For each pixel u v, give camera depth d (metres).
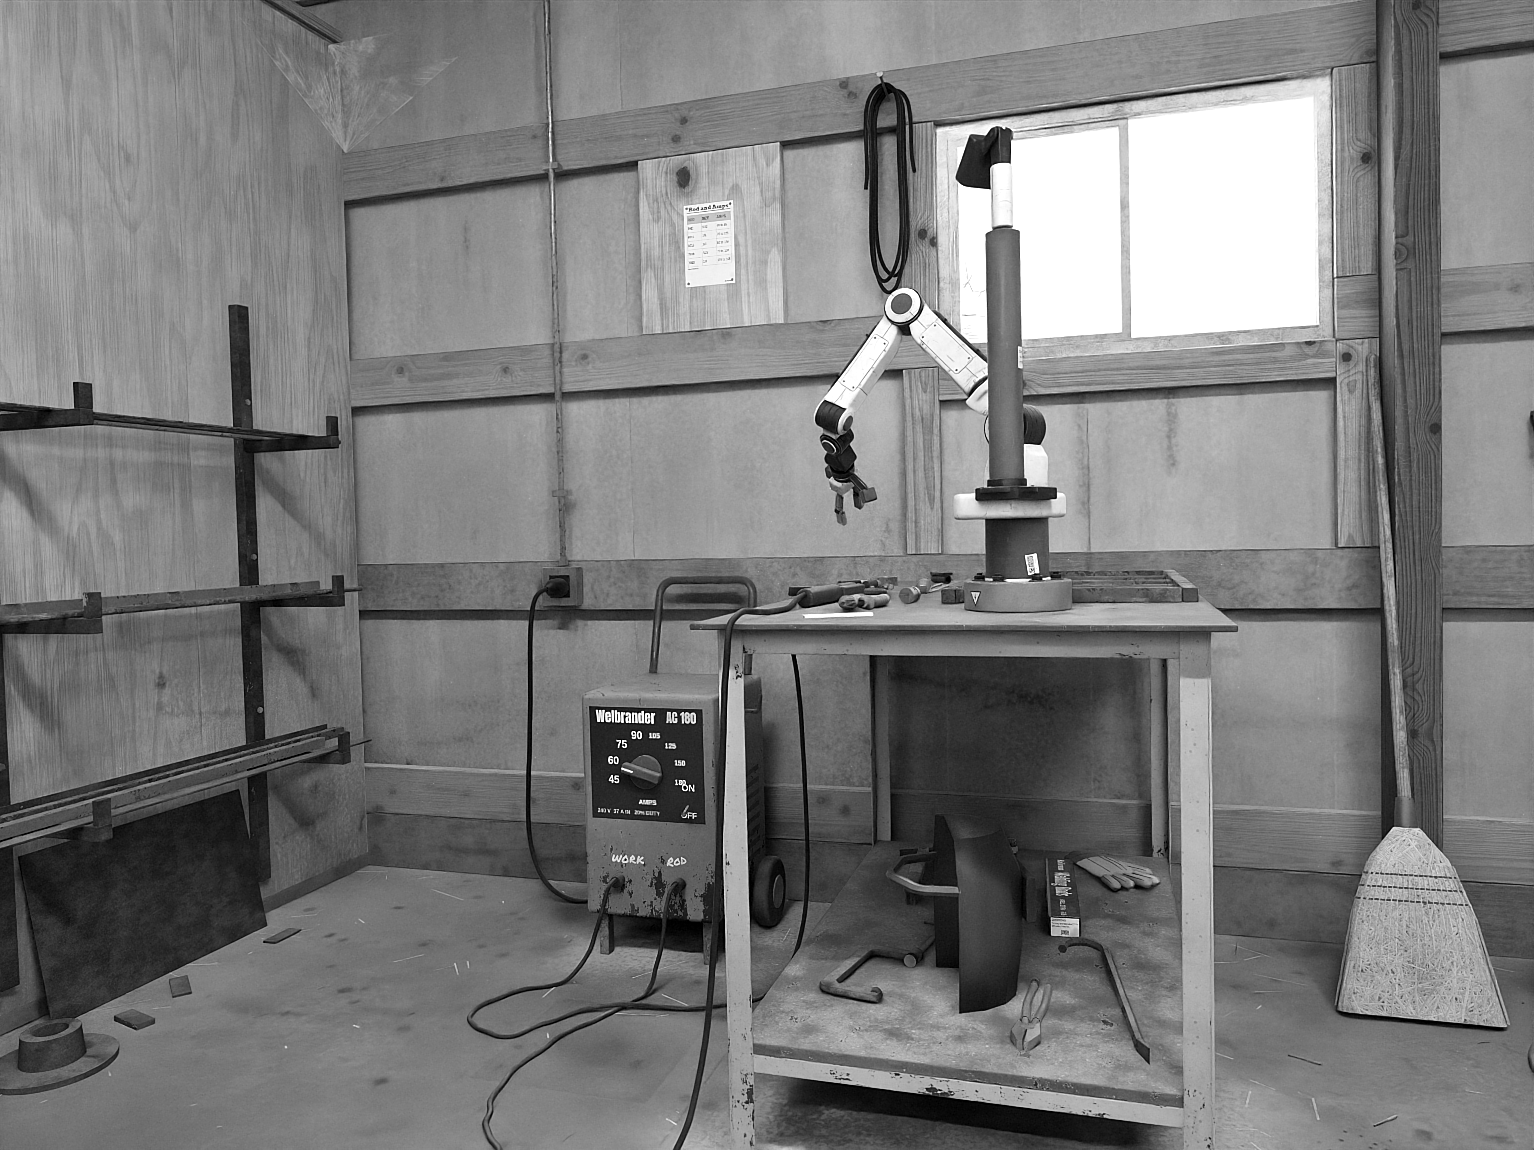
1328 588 2.478
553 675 3.125
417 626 3.255
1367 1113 1.789
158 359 2.584
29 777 2.260
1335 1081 1.894
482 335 3.150
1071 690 2.695
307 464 3.064
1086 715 2.687
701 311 2.905
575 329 3.061
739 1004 1.671
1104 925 2.119
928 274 2.721
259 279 2.898
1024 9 2.665
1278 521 2.540
